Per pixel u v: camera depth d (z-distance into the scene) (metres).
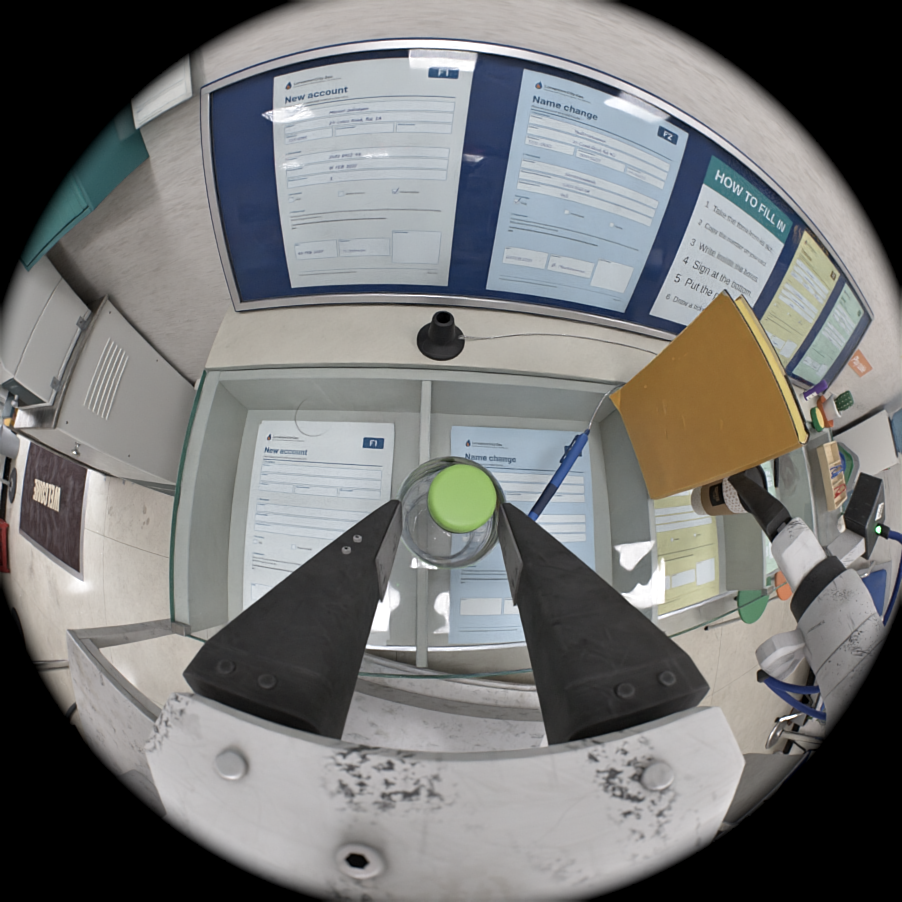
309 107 0.181
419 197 0.293
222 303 0.501
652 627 0.067
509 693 0.803
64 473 0.942
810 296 0.303
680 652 0.055
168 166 0.192
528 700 0.798
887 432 0.546
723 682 0.999
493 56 0.147
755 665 1.023
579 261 0.357
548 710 0.059
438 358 0.384
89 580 0.818
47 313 0.193
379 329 0.395
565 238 0.332
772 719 0.849
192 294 0.456
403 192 0.286
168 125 0.128
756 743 0.787
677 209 0.272
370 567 0.102
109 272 0.310
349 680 0.067
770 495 0.189
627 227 0.309
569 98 0.182
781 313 0.358
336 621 0.072
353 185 0.272
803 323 0.358
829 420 0.473
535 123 0.215
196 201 0.273
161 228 0.288
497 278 0.383
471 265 0.368
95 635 0.219
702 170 0.214
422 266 0.367
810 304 0.317
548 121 0.211
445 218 0.316
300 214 0.291
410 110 0.204
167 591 0.929
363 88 0.174
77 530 0.876
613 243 0.330
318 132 0.210
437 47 0.134
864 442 0.757
